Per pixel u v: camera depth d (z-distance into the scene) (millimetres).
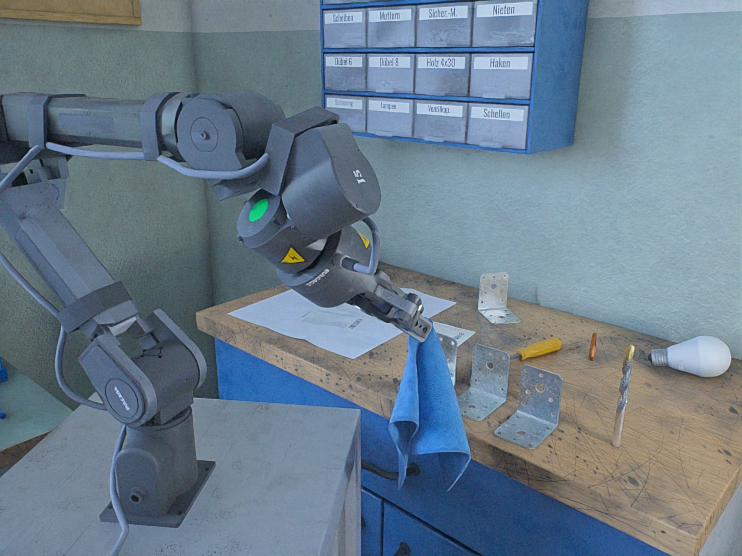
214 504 648
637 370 964
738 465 744
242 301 1226
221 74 1704
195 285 1934
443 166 1297
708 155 968
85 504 649
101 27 1572
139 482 612
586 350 1028
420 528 946
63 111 554
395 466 951
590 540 752
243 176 476
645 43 990
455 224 1311
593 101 1063
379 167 1412
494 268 1273
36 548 593
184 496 653
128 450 604
